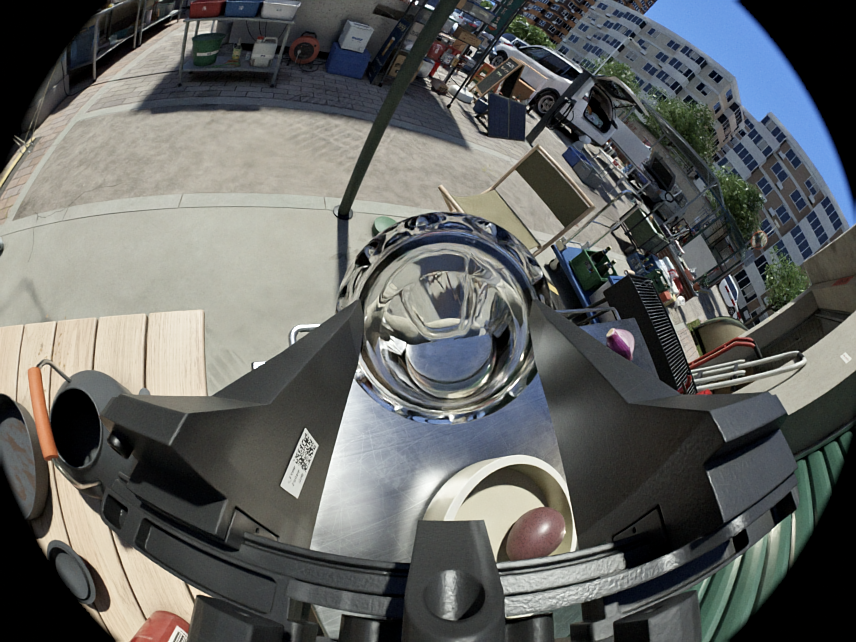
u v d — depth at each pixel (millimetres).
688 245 6333
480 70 3805
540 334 93
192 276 989
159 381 280
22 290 453
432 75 3540
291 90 1906
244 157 1377
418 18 2029
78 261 700
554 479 304
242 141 1424
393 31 2228
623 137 5728
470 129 2943
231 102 1541
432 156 2215
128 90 1130
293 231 1313
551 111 3313
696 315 4957
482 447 337
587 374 66
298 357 71
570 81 4808
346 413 288
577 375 71
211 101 1462
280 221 1304
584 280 1945
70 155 744
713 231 6170
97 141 888
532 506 311
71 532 106
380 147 1964
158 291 889
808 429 317
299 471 65
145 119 1135
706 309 6466
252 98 1657
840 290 598
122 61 1187
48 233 604
